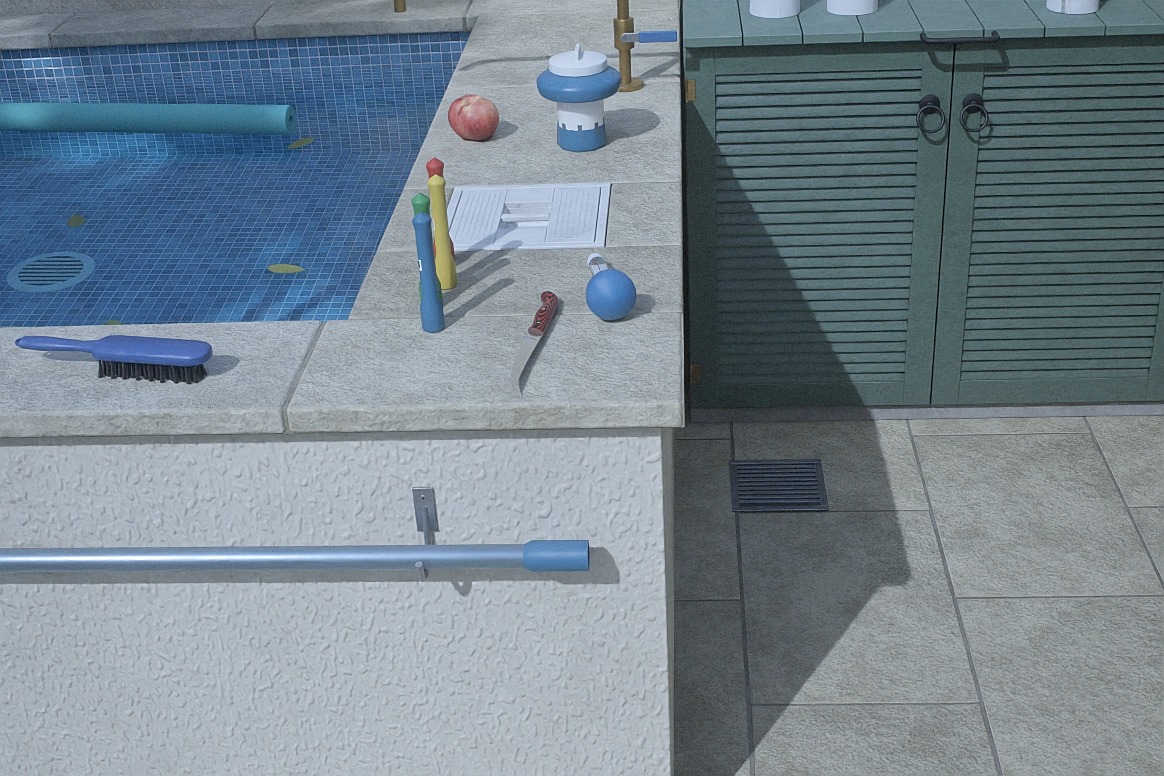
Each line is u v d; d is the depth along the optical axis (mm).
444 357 2022
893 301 3266
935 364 3325
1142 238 3166
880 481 3202
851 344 3322
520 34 3393
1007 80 3012
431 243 2034
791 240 3206
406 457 1981
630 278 2212
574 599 2079
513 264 2278
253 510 2036
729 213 3191
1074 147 3077
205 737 2242
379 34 3593
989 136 3077
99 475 2022
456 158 2700
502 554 1979
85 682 2203
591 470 1976
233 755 2257
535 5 3610
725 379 3379
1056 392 3343
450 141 2782
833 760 2472
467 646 2130
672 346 2017
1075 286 3226
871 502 3134
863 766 2456
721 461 3305
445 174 2631
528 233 2381
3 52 3692
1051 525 3027
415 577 2076
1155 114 3028
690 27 3031
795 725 2551
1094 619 2757
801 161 3116
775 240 3208
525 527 2025
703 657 2721
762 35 2960
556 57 2656
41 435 1961
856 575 2914
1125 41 2954
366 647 2141
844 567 2939
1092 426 3355
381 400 1926
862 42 2985
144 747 2259
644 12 3505
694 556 2997
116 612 2135
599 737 2199
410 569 2070
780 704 2603
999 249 3187
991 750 2472
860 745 2499
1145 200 3116
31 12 3816
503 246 2339
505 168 2642
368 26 3583
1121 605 2789
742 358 3352
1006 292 3236
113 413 1939
